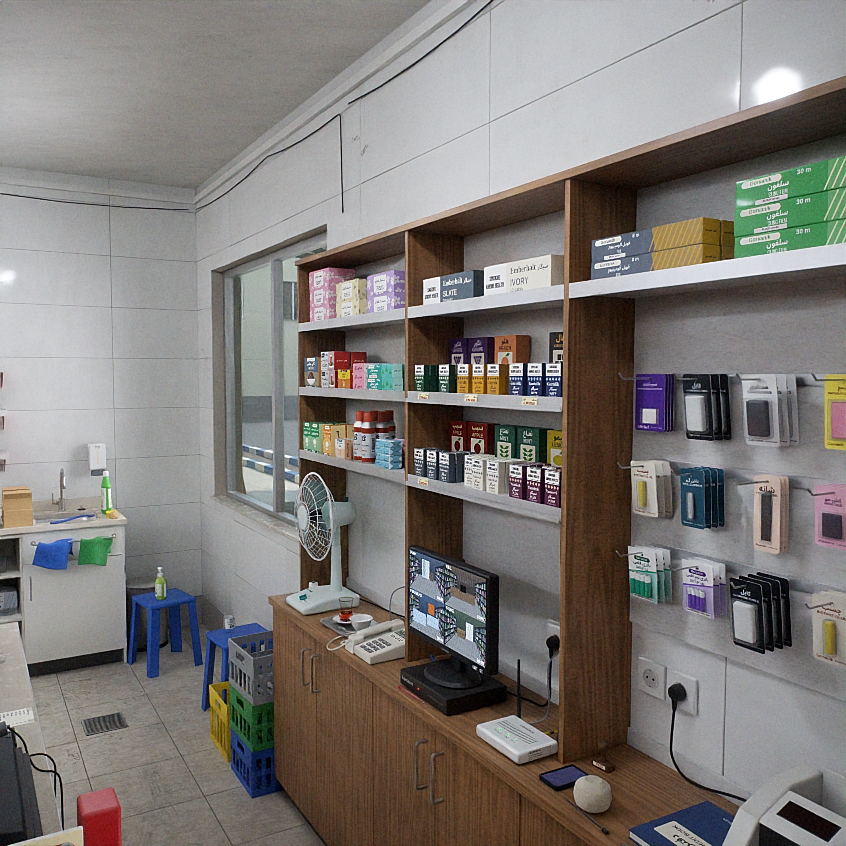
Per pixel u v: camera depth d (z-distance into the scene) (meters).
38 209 4.911
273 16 2.787
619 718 1.935
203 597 5.527
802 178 1.315
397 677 2.374
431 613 2.296
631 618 1.928
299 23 2.842
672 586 1.812
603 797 1.620
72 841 0.490
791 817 1.330
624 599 1.922
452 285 2.260
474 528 2.515
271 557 4.257
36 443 4.976
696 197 1.721
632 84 1.890
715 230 1.512
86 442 5.124
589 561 1.857
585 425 1.828
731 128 1.403
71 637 4.629
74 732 3.890
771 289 1.568
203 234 5.244
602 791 1.625
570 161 2.089
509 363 2.233
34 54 3.121
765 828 1.337
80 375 5.085
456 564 2.176
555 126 2.137
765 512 1.538
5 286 4.842
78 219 5.030
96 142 4.311
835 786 1.414
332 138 3.404
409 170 2.833
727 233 1.528
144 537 5.341
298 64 3.220
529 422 2.254
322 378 3.053
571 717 1.854
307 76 3.350
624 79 1.912
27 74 3.330
